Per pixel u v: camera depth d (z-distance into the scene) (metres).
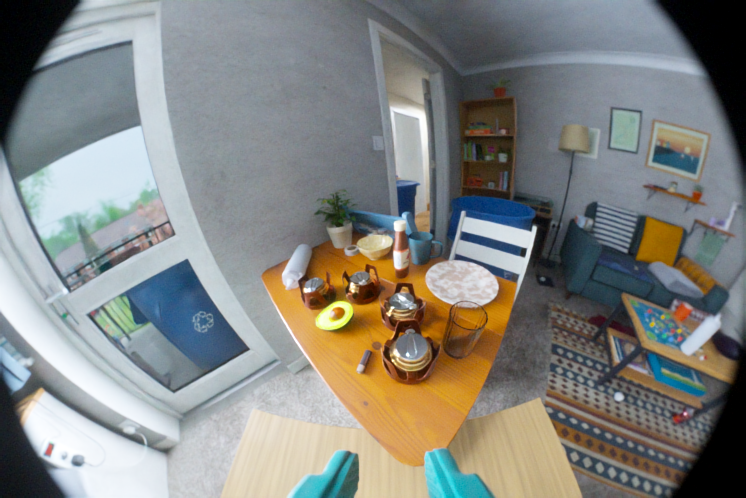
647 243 0.491
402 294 0.380
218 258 0.540
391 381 0.261
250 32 0.294
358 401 0.235
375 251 0.580
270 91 0.463
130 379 0.342
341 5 0.414
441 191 1.696
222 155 0.447
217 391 0.732
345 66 0.605
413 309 0.347
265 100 0.468
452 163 1.644
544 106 0.966
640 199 0.559
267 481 0.131
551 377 0.599
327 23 0.438
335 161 0.777
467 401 0.203
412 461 0.145
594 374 0.470
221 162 0.454
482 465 0.133
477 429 0.184
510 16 0.418
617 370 0.328
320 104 0.618
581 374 0.517
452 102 1.365
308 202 0.751
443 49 0.984
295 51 0.437
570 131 0.796
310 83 0.547
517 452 0.129
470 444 0.166
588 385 0.446
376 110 0.826
